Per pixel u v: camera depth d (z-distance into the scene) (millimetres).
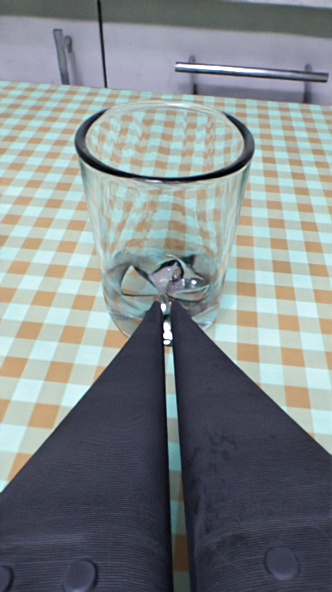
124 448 75
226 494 64
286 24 505
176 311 140
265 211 334
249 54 533
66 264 280
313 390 219
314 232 317
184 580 158
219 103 488
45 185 348
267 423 80
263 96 571
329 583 50
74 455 73
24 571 53
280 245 304
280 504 61
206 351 110
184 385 98
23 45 547
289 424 80
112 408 87
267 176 373
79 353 230
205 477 69
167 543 62
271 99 573
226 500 63
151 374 101
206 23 511
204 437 78
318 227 322
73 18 519
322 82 513
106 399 90
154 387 97
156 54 542
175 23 514
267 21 504
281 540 56
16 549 56
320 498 62
